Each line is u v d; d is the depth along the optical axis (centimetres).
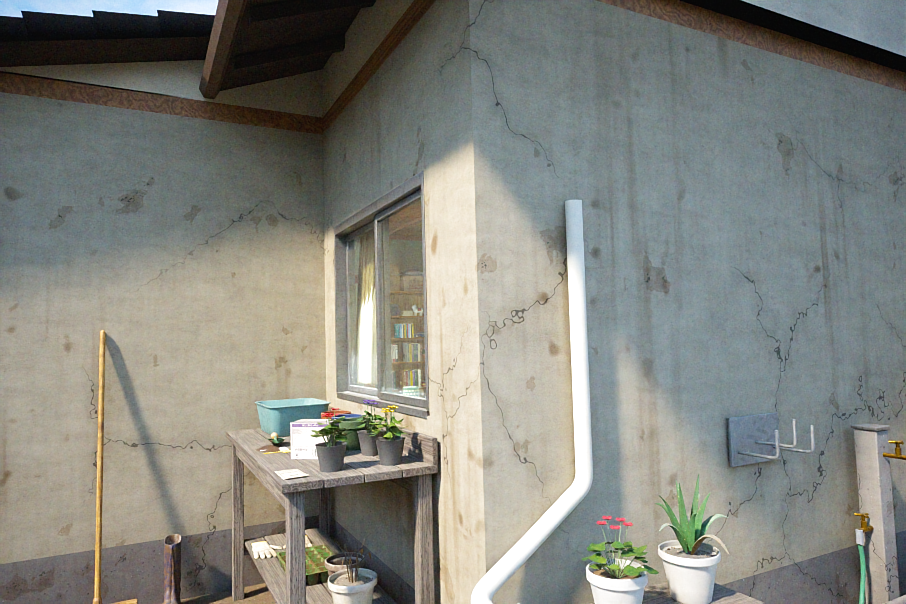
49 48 272.2
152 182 303.1
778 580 236.9
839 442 260.5
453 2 200.5
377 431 223.3
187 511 299.8
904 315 290.2
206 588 301.2
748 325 239.5
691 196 230.0
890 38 283.1
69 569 276.3
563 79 205.9
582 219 198.0
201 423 305.5
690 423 221.5
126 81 301.0
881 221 286.9
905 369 287.3
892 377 282.0
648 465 211.0
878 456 250.2
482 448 181.9
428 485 206.1
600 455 201.8
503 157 192.7
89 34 280.3
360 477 193.1
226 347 313.3
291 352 328.1
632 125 218.9
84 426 282.8
